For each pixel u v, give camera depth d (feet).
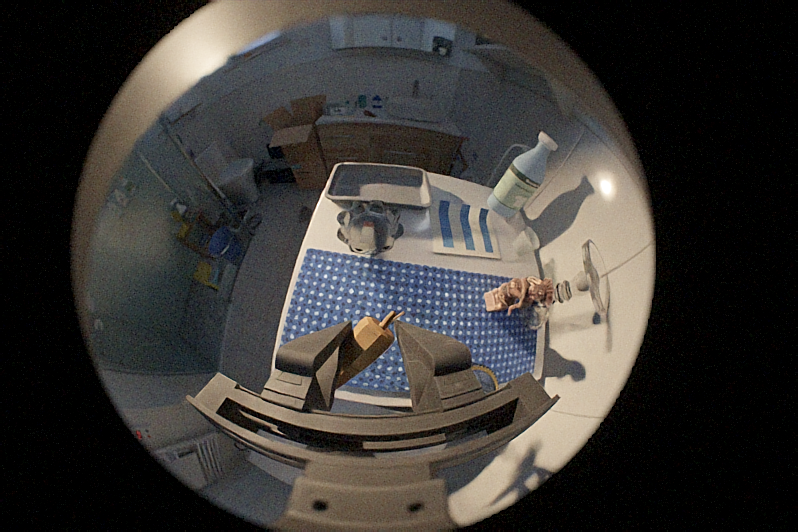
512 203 0.945
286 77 2.495
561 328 0.546
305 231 4.465
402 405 0.611
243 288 3.762
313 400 0.169
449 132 2.622
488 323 0.755
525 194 0.816
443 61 1.756
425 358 0.208
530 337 0.654
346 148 3.564
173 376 1.166
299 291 0.903
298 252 4.181
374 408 0.874
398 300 0.863
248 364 2.862
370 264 0.962
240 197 4.807
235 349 3.007
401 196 1.197
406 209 1.151
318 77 2.611
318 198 5.010
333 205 1.192
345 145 3.486
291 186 5.395
